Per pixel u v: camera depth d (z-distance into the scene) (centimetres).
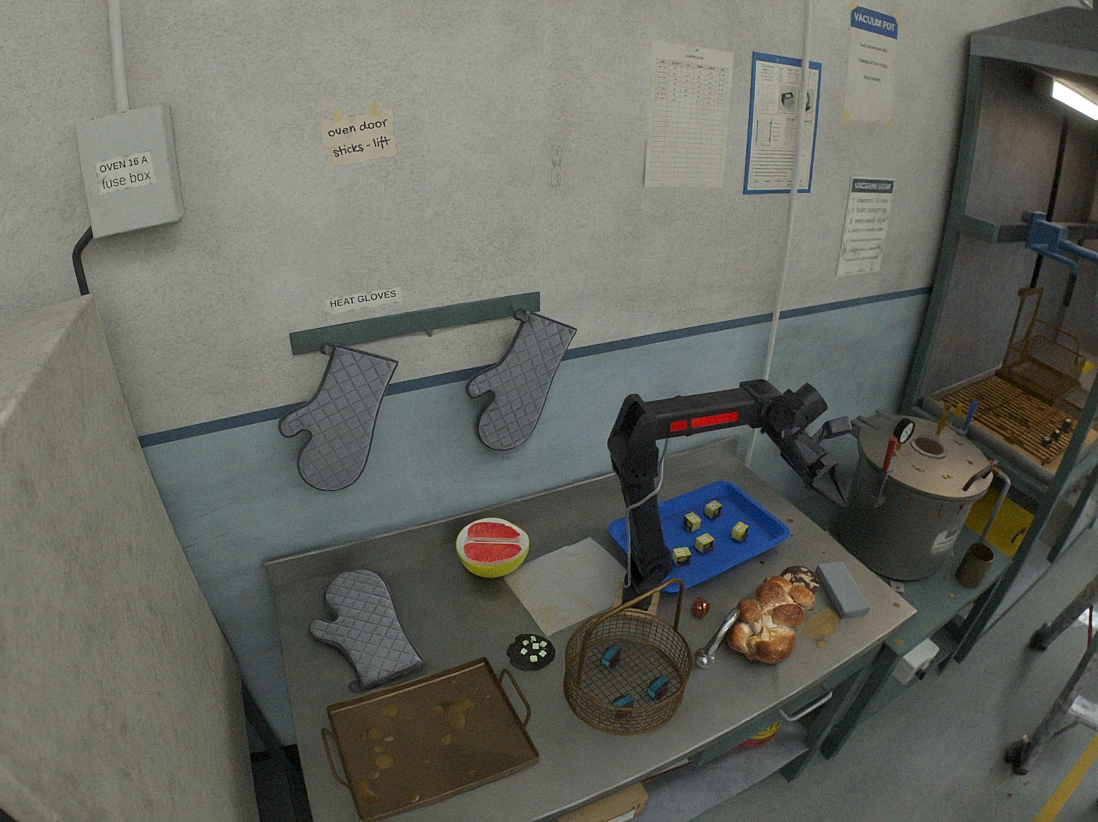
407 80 89.8
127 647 61.8
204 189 84.3
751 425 97.3
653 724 91.9
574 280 120.3
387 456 120.9
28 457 48.3
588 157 109.2
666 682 95.4
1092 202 203.1
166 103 75.5
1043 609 191.2
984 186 159.4
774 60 114.1
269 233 92.1
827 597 114.8
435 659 104.5
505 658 105.0
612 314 127.9
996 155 155.9
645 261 125.2
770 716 101.6
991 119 147.4
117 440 78.5
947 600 138.4
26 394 50.1
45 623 43.2
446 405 121.3
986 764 139.2
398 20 84.4
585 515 141.1
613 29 98.8
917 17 124.3
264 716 140.5
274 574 117.1
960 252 167.7
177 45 72.1
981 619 167.1
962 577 142.3
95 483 66.0
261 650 130.0
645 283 127.7
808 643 104.8
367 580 118.2
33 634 40.3
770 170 127.3
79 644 49.0
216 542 112.7
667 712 90.1
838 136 131.4
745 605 106.6
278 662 133.8
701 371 146.6
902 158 144.3
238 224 89.2
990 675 169.4
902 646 127.3
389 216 99.4
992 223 144.9
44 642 41.8
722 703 94.7
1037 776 129.4
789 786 147.2
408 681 97.5
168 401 96.5
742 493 142.1
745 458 170.4
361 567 125.1
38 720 35.8
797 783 147.7
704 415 93.7
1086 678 119.5
